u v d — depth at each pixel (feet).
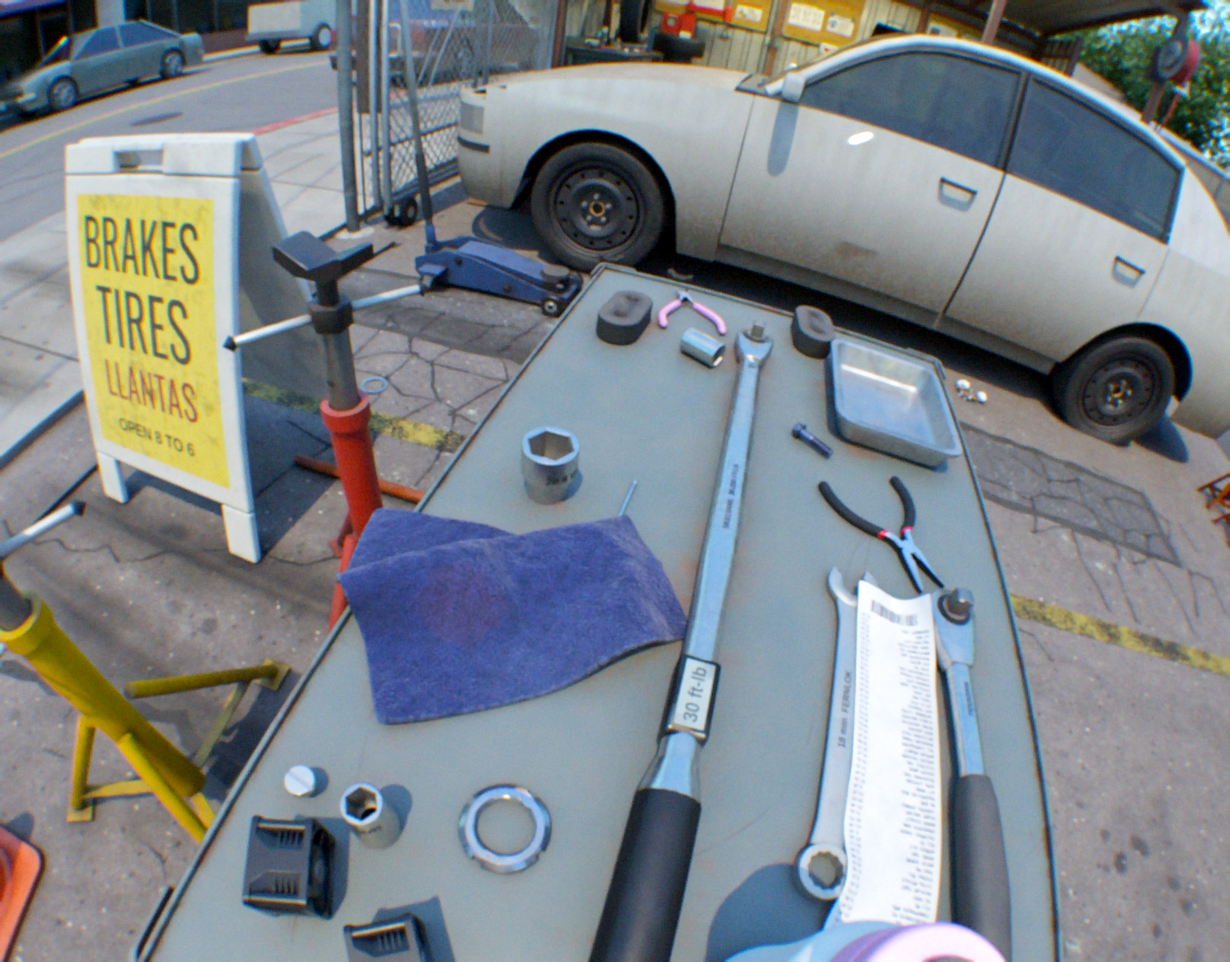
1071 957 2.668
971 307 7.321
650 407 1.727
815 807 0.942
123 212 2.977
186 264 3.063
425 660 1.036
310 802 0.821
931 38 5.722
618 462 1.529
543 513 1.363
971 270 6.941
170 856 2.545
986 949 0.393
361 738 0.919
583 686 1.064
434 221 9.636
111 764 2.803
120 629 3.470
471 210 10.247
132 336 3.407
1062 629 4.819
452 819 0.851
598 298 2.208
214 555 4.098
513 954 0.717
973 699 1.073
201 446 3.694
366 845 0.781
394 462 5.153
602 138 7.439
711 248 7.944
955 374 8.316
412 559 1.055
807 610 1.265
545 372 1.783
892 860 0.875
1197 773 3.708
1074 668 4.489
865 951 0.414
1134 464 7.521
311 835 0.683
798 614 1.254
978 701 1.137
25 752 2.639
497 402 1.620
